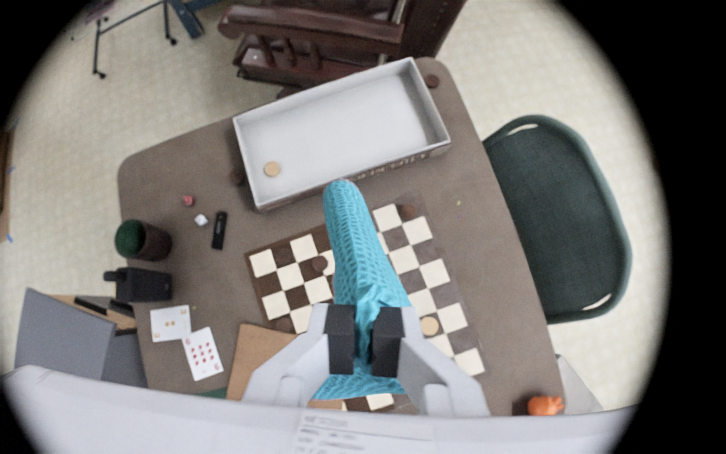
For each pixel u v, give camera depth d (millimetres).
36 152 1606
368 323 96
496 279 530
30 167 1597
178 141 646
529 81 1299
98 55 1647
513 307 520
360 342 95
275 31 741
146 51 1591
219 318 581
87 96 1605
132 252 573
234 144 627
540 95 1284
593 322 1132
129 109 1543
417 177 572
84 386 65
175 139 648
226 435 54
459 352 519
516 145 590
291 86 984
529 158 576
